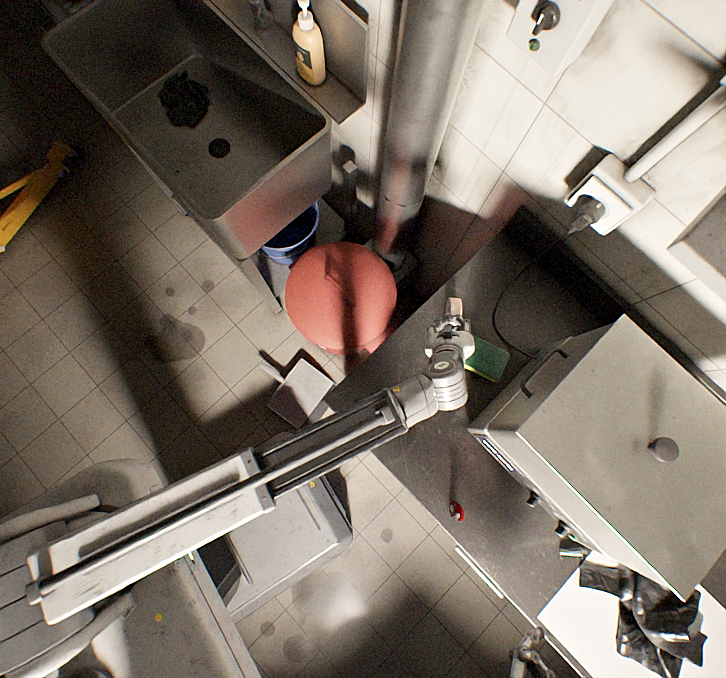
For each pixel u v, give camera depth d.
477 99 0.811
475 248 1.221
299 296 1.376
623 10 0.527
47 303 1.805
